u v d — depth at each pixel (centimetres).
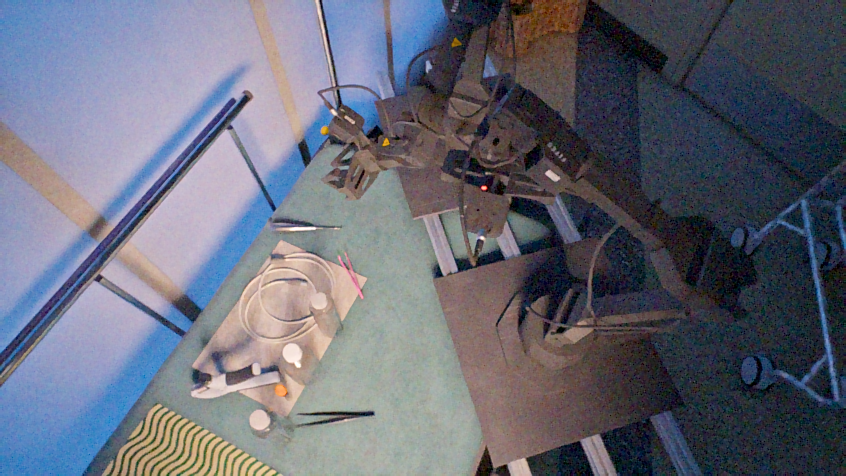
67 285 81.5
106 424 120.3
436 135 82.5
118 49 85.8
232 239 139.8
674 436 91.0
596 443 90.1
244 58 115.7
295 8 126.1
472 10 82.3
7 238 80.3
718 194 209.6
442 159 119.6
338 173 88.0
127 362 118.7
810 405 167.6
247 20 111.8
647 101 235.5
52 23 74.3
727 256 59.9
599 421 91.2
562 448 161.0
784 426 164.3
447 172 64.3
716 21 208.7
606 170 56.8
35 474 105.3
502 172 59.7
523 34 239.7
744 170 215.7
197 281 131.9
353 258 111.7
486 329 99.7
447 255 108.6
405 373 99.2
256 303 106.2
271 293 107.3
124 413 125.0
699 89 232.5
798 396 169.1
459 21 83.0
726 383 171.2
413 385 98.0
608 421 91.2
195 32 99.7
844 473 157.5
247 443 92.7
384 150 83.0
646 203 58.1
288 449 92.3
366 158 85.6
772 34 194.1
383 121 126.7
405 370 99.5
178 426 94.1
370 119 196.3
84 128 85.4
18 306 86.8
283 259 110.0
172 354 101.5
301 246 113.2
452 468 90.8
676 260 56.7
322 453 92.0
